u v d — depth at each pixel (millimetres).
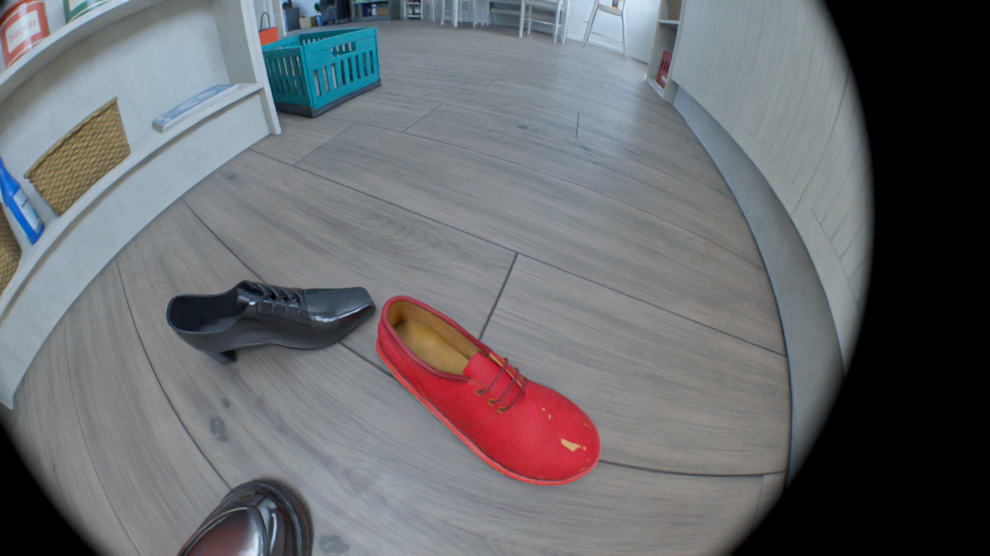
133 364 243
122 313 304
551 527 133
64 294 265
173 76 525
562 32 2304
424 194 519
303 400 258
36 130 187
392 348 259
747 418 114
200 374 261
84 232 320
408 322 319
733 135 461
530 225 451
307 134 737
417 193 522
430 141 668
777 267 244
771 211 299
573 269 378
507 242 426
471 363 207
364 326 333
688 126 892
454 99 886
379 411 253
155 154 466
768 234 302
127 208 426
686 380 211
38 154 209
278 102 880
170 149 500
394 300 269
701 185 532
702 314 274
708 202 476
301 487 180
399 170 579
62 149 228
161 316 316
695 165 615
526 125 738
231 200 533
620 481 150
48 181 210
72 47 210
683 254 369
